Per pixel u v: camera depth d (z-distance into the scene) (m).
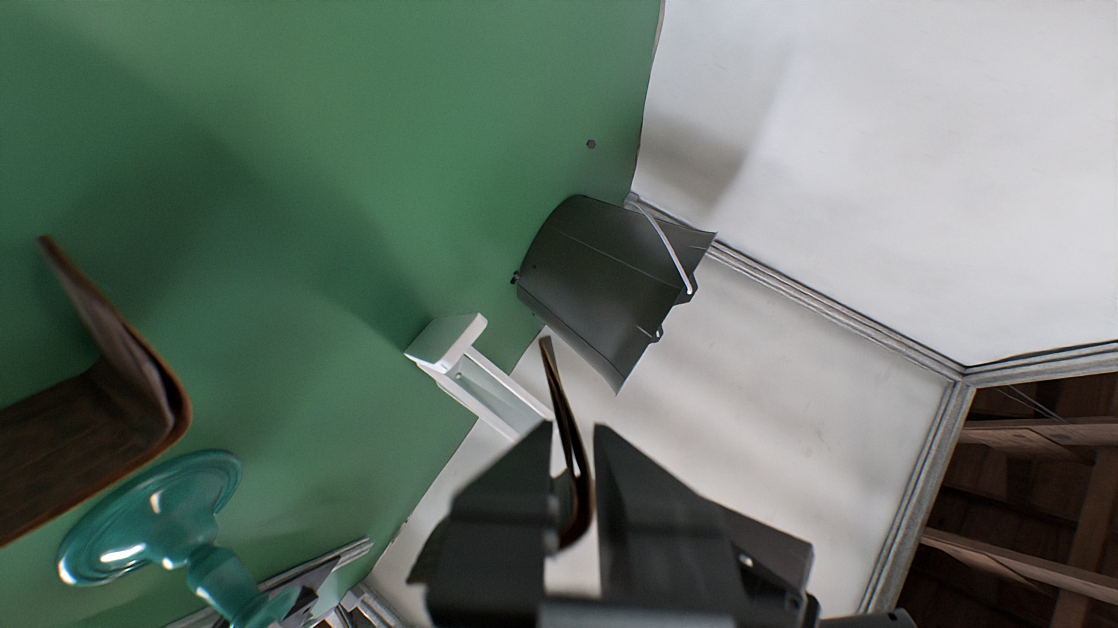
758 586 0.231
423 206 0.359
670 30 0.611
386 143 0.288
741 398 0.874
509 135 0.416
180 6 0.164
